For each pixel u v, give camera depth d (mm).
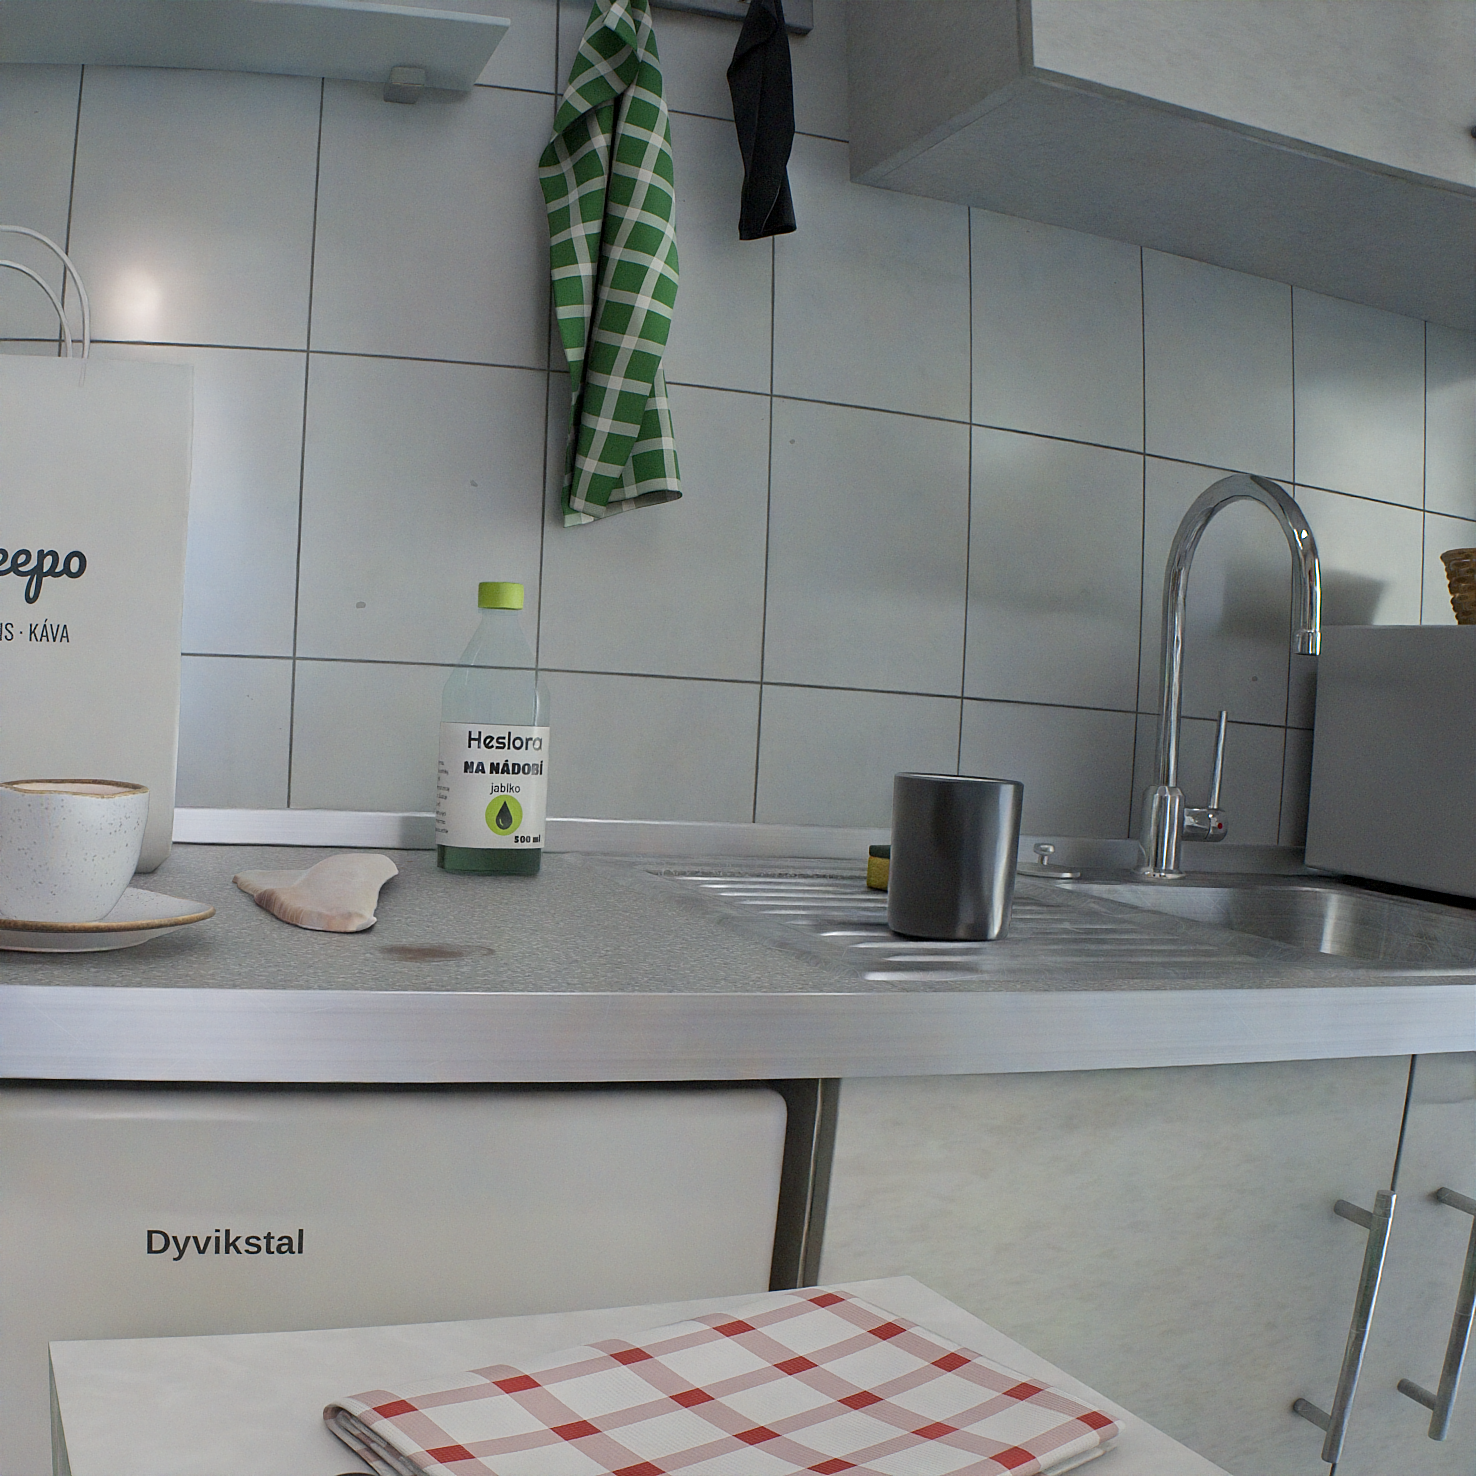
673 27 1247
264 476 1244
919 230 1306
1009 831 904
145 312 1211
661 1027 703
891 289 1308
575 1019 696
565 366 1271
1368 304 1390
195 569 1245
